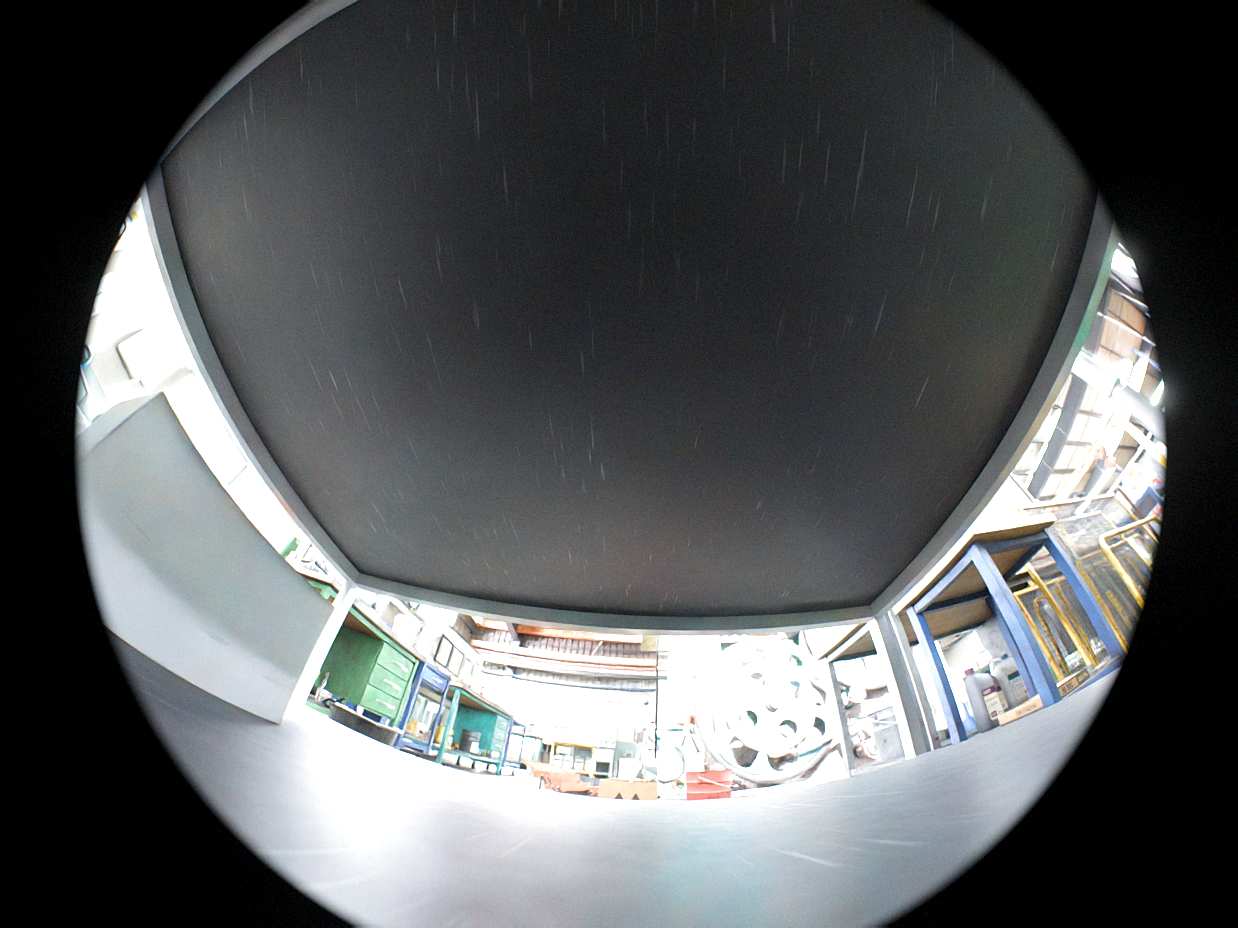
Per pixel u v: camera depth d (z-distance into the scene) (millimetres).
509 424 483
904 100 176
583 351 407
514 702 7428
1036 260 230
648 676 7926
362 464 565
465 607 839
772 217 291
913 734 489
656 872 102
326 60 158
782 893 61
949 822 69
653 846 155
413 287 358
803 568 673
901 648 900
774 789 1641
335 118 211
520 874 84
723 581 711
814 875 71
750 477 515
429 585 856
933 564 602
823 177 254
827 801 252
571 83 219
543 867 98
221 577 178
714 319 370
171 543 132
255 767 74
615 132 252
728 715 2213
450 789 267
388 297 365
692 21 169
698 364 407
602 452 503
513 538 658
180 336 1740
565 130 251
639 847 152
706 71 203
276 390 464
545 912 54
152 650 91
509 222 313
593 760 4792
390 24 149
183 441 149
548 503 583
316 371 437
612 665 8552
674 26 174
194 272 298
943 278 290
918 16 102
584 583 748
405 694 1838
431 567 783
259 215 268
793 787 1623
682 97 224
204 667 135
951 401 392
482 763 4854
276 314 370
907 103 177
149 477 116
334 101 197
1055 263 219
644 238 320
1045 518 653
